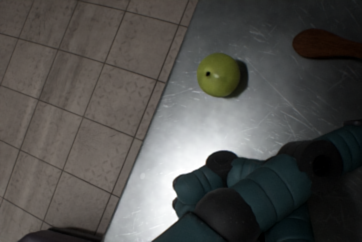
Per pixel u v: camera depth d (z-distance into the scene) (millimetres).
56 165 1338
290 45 235
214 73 230
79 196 1298
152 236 274
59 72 1341
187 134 265
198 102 262
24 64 1407
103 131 1266
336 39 208
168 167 270
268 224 102
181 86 267
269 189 101
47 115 1358
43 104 1366
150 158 276
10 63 1435
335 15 221
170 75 271
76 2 1320
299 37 226
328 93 224
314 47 217
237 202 101
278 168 103
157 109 274
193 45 263
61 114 1334
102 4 1276
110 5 1264
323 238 225
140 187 279
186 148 265
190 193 144
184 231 103
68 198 1315
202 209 106
